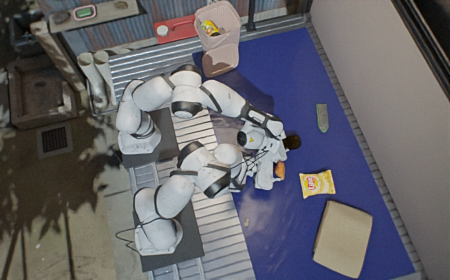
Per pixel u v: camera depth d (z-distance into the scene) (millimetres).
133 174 1932
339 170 1938
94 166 2801
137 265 2518
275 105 2094
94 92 2962
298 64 2198
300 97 2111
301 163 1957
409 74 1495
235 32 1954
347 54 1964
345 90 2092
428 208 1593
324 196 1886
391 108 1682
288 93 2123
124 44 2870
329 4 2025
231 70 2191
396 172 1775
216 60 2080
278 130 1637
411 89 1506
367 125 1941
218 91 1455
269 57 2221
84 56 2797
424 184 1578
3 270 2522
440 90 1343
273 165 1956
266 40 2270
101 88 2973
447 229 1501
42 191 2733
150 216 1450
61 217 2655
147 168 1965
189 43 2281
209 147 2004
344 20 1906
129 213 2657
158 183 1910
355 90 1976
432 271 1682
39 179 2770
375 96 1792
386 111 1729
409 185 1693
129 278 2486
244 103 1534
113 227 2620
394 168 1784
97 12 2430
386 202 1880
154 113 2061
